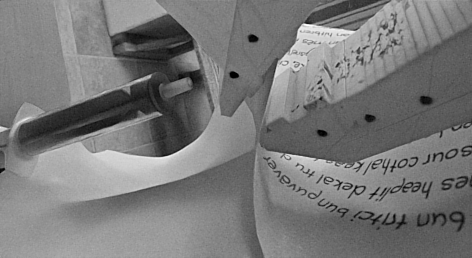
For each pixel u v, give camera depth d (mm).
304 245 61
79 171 169
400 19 71
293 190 78
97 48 1276
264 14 65
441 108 63
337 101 70
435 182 61
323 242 61
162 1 130
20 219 113
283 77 89
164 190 106
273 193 76
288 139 79
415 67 61
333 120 72
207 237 71
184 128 1602
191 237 73
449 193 57
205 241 70
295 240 63
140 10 1326
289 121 77
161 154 1386
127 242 77
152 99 120
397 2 76
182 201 90
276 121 77
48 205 127
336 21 1320
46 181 150
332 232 63
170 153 1441
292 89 84
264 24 66
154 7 1307
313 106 72
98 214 102
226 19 104
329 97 72
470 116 62
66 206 120
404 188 66
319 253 59
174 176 199
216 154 208
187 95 1732
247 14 66
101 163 196
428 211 57
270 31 67
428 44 60
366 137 72
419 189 63
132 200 107
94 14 1329
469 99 61
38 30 191
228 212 78
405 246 54
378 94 66
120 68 1351
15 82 167
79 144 186
